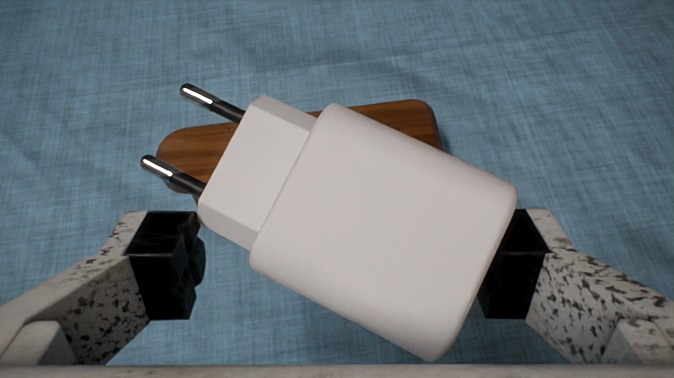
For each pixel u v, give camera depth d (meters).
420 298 0.081
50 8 0.412
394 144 0.086
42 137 0.348
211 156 0.282
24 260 0.304
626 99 0.343
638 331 0.069
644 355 0.066
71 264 0.301
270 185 0.098
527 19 0.384
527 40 0.373
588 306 0.081
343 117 0.088
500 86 0.353
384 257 0.083
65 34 0.397
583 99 0.345
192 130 0.291
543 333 0.092
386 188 0.085
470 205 0.083
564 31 0.376
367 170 0.085
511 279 0.091
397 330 0.082
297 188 0.086
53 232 0.312
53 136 0.348
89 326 0.084
